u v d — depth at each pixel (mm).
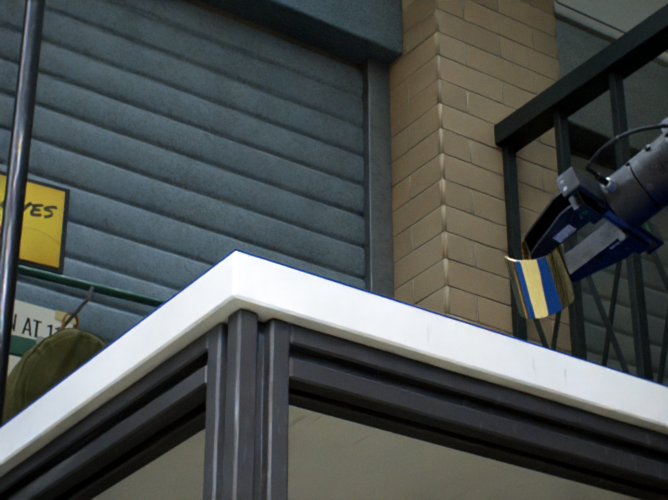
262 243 3423
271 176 3509
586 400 1106
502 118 3701
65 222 2727
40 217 2705
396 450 1181
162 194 3322
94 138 3281
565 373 1105
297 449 1180
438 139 3569
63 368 2408
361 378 1015
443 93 3622
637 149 4139
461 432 1058
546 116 3552
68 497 1168
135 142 3337
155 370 1055
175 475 1225
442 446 1174
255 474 952
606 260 1695
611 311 3239
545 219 1661
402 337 1034
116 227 3225
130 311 3172
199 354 1012
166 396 1032
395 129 3725
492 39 3793
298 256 3466
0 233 1434
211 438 968
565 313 3559
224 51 3577
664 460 1152
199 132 3444
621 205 1627
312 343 1004
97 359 1110
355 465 1206
